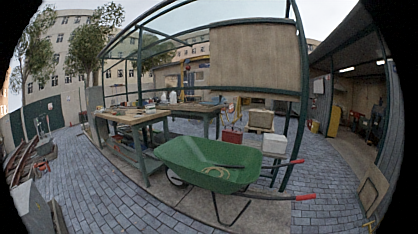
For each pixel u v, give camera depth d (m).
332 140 2.307
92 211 0.771
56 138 2.466
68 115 3.945
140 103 1.880
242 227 0.793
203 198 1.161
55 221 0.309
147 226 0.813
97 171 1.445
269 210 0.917
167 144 1.169
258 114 2.998
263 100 10.521
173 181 1.285
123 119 1.050
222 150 1.192
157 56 10.672
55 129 3.258
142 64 11.374
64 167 1.275
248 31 0.937
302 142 2.409
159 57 10.739
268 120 2.910
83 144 2.297
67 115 3.888
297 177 1.338
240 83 1.144
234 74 1.146
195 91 7.564
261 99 10.541
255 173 0.746
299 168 1.520
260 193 1.160
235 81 1.162
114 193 1.123
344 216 0.440
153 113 1.266
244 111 6.343
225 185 0.716
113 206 0.938
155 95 9.354
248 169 0.952
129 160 1.488
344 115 3.236
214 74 1.245
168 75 8.150
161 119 1.364
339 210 0.559
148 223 0.847
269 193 1.138
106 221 0.731
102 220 0.721
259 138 2.782
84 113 4.481
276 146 1.188
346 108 3.396
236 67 1.116
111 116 1.227
